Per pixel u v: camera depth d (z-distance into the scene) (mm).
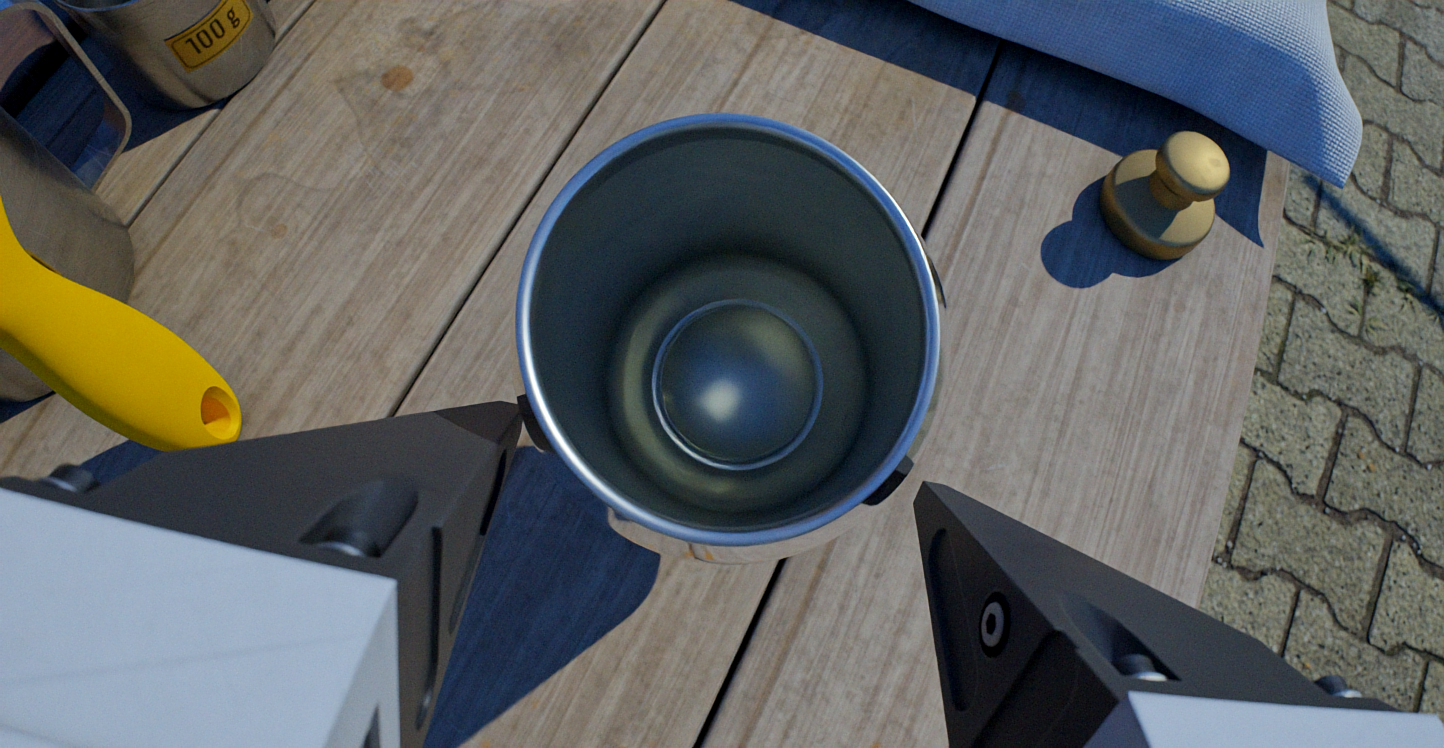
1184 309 285
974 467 261
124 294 264
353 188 287
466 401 261
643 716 230
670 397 213
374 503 86
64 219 233
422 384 262
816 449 215
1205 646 90
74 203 240
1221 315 285
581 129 300
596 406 194
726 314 215
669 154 136
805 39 319
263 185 286
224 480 79
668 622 240
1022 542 116
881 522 253
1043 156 305
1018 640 95
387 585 65
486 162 293
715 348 211
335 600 63
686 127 110
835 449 212
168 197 283
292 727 53
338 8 317
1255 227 299
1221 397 273
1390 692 939
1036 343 277
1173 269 290
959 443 263
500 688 231
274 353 264
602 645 237
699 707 232
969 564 113
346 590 64
